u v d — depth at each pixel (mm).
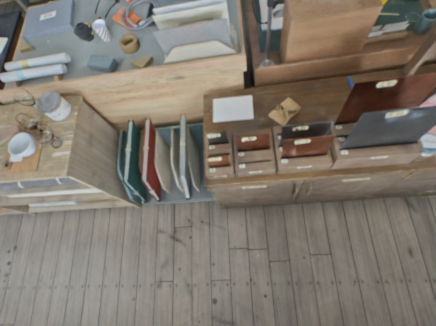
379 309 1621
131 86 1454
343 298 1673
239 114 1383
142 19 1577
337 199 1722
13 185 1582
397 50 1258
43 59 1498
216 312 1771
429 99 1229
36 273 2088
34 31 1655
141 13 1597
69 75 1521
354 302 1656
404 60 1324
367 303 1643
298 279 1755
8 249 2204
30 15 1720
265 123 1352
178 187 1852
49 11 1699
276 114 1331
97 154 1588
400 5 1469
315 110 1329
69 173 1314
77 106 1429
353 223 1814
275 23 1559
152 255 1978
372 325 1600
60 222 2207
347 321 1628
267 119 1358
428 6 1436
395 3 1480
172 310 1823
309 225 1859
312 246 1809
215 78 1419
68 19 1638
